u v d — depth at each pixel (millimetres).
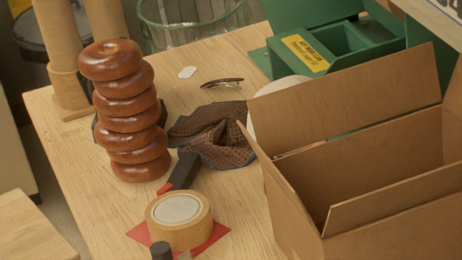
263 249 1548
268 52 1910
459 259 1417
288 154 1588
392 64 1481
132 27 3610
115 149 1696
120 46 1624
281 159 1477
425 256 1389
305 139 1476
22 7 3379
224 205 1655
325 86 1458
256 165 1737
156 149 1718
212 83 1963
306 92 1451
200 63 2067
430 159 1585
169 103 1952
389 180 1577
